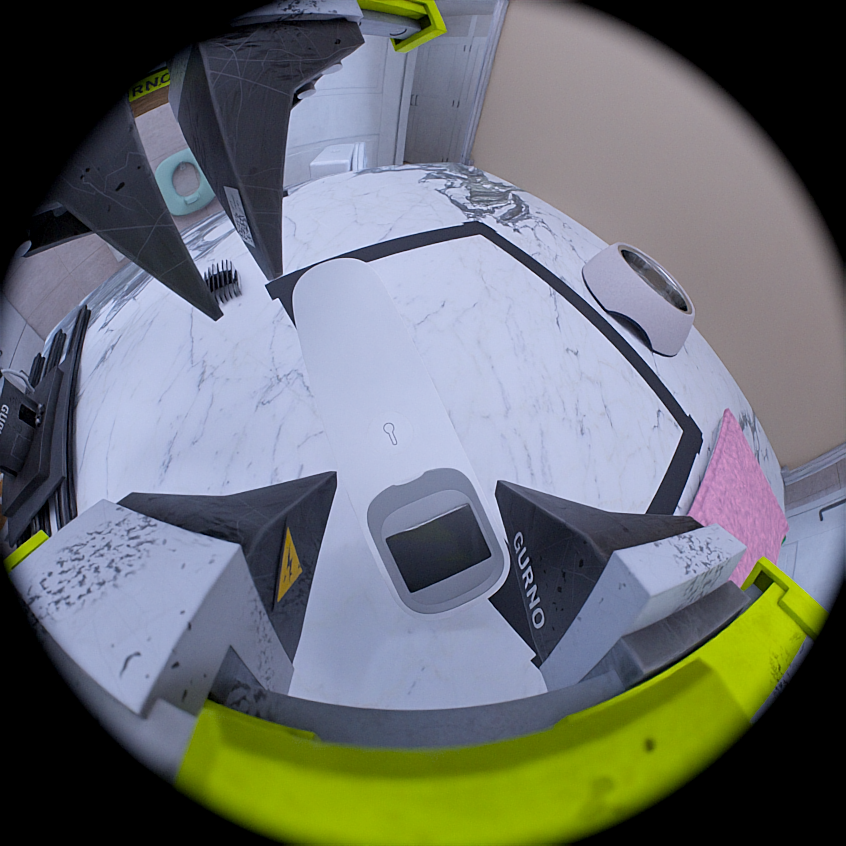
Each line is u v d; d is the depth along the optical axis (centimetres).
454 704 11.8
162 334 20.4
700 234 25.9
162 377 18.5
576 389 23.4
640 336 29.6
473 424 20.5
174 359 19.4
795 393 20.4
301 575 5.5
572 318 28.1
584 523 5.1
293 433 18.3
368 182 39.9
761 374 26.7
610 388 24.3
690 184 21.5
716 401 28.0
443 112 204.0
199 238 28.7
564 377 23.8
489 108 38.0
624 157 27.7
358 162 71.3
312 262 26.7
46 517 8.9
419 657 13.2
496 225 36.1
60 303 47.0
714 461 20.3
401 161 120.9
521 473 19.3
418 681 12.4
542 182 44.7
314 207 33.4
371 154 103.3
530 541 6.7
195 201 74.5
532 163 42.8
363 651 13.0
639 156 25.3
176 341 20.3
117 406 16.4
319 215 32.1
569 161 36.5
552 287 30.2
